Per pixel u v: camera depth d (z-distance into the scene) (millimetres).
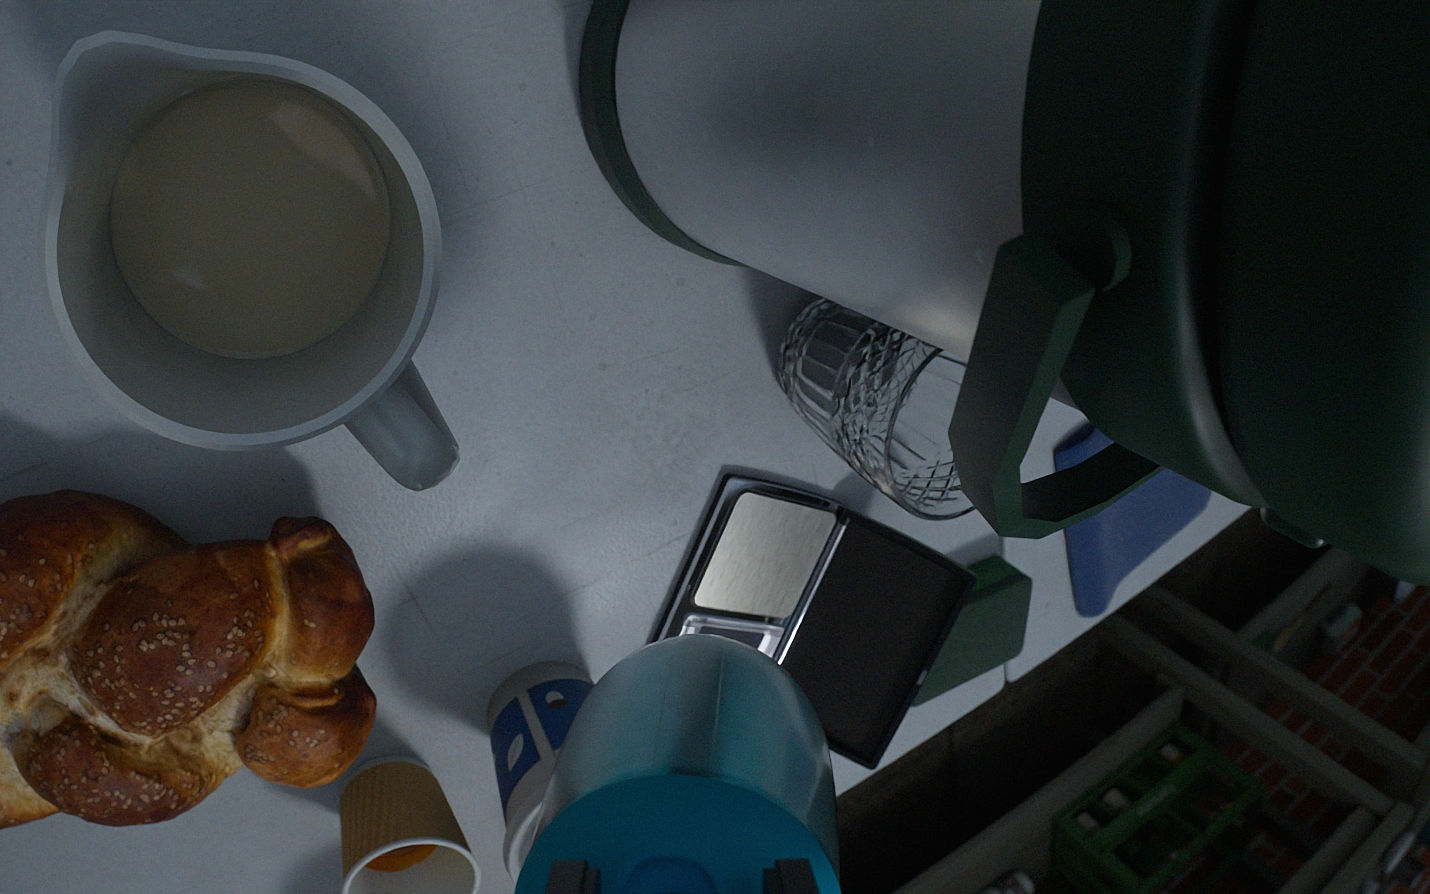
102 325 166
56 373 260
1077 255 125
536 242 330
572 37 305
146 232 193
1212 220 111
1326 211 91
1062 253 128
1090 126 118
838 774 549
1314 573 1969
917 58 153
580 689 385
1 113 222
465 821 419
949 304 179
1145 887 1523
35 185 236
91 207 166
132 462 284
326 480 323
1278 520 174
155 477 290
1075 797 1735
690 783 148
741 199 238
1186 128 105
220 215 201
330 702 303
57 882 320
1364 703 2137
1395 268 85
